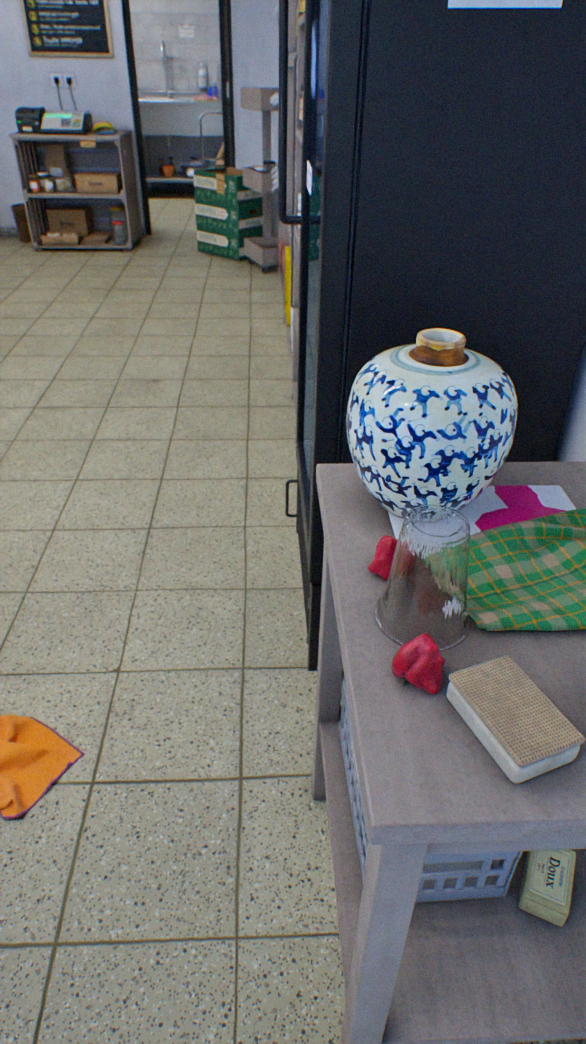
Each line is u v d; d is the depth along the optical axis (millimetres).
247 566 1938
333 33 866
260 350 3406
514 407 742
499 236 1016
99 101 5023
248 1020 1017
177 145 7383
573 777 534
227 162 5445
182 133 6781
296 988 1053
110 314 3851
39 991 1044
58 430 2631
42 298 4087
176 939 1109
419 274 1042
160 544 2019
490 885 926
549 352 1125
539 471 941
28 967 1072
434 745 557
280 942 1108
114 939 1108
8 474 2345
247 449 2527
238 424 2701
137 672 1594
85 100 5015
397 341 1102
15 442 2542
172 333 3598
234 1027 1009
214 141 7379
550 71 899
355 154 951
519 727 536
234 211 4765
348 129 928
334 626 1057
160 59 6929
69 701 1518
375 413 732
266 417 2759
